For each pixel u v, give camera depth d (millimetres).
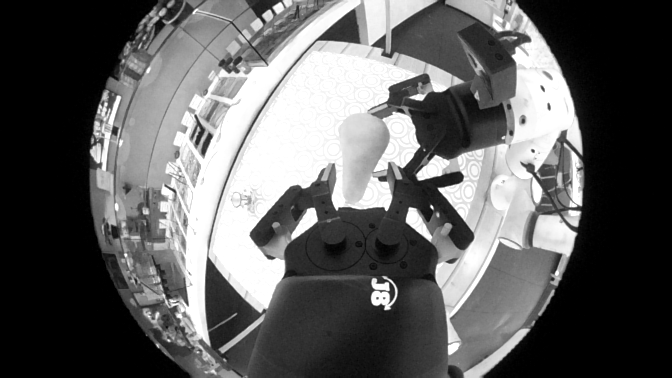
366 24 1039
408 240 66
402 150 501
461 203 419
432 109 125
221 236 633
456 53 1245
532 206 160
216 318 893
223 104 732
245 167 648
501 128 72
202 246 642
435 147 130
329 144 565
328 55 655
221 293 977
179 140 745
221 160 637
